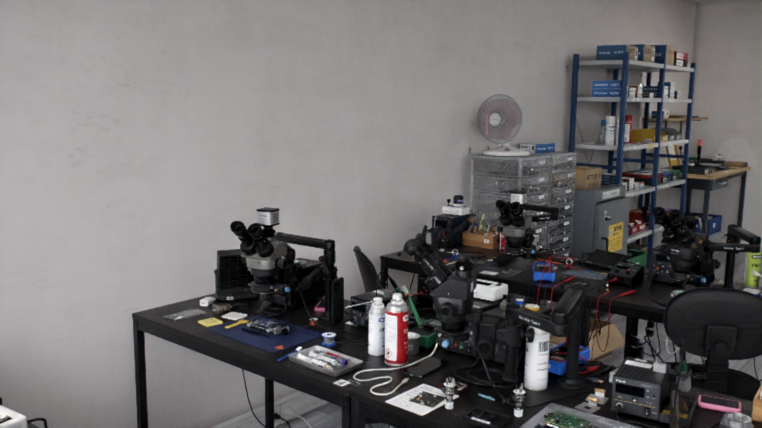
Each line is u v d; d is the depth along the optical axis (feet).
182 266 9.658
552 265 10.979
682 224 8.642
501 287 7.600
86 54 8.318
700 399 6.293
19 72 7.763
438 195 14.135
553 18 17.043
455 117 14.304
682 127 25.322
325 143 11.527
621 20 20.169
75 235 8.449
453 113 14.235
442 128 13.997
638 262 19.144
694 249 8.798
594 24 18.831
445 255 12.262
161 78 9.108
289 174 10.992
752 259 10.264
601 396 6.438
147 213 9.160
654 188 19.246
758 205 24.601
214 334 8.013
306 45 10.979
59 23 8.040
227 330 8.126
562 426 5.633
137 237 9.085
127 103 8.783
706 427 5.853
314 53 11.127
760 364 14.058
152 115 9.065
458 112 14.367
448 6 13.721
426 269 6.346
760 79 24.135
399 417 6.160
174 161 9.387
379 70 12.361
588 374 6.965
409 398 6.349
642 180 19.699
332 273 8.598
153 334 8.524
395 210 13.124
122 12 8.606
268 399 10.585
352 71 11.838
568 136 18.345
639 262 19.201
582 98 17.769
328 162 11.628
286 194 10.988
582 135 18.988
